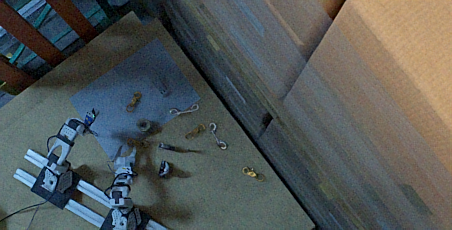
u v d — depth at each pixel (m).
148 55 2.748
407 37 0.613
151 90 2.734
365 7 0.616
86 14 3.216
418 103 0.639
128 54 2.749
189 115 2.725
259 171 2.704
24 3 2.609
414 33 0.613
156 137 2.717
